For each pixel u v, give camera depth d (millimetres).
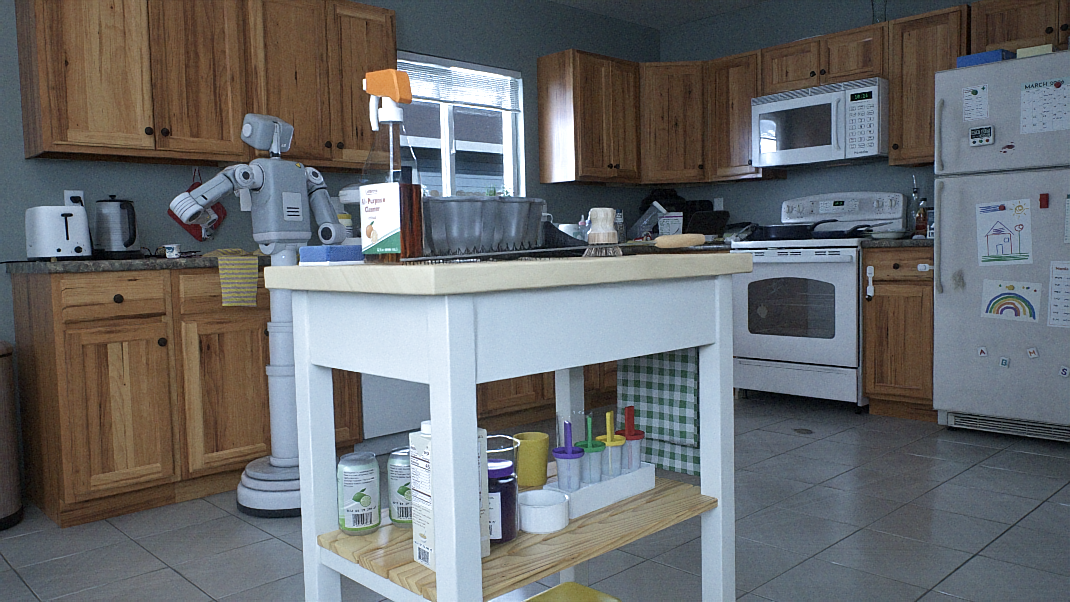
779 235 4754
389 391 3605
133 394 2863
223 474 3181
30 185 3168
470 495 1045
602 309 1217
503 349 1085
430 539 1144
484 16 4697
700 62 5174
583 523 1328
